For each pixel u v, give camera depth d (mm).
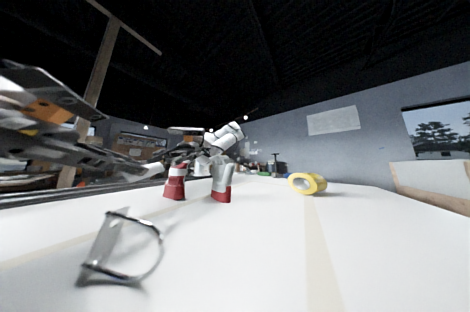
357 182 2093
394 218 257
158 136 4770
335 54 2304
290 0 1561
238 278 120
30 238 179
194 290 108
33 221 229
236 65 2586
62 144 124
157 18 1771
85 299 100
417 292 108
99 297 102
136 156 2545
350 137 2254
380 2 1572
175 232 197
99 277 120
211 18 1765
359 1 1564
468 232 206
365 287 112
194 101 3205
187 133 334
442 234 199
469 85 1560
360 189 546
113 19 1463
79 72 2863
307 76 2890
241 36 1990
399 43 2036
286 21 1793
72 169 1098
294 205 330
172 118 5370
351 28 1861
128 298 101
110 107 3643
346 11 1668
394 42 2078
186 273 125
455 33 1693
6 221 228
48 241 172
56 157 107
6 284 112
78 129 1150
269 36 2007
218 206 317
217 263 138
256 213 275
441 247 168
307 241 178
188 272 126
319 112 2673
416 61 1883
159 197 392
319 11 1671
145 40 1772
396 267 135
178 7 1643
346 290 110
